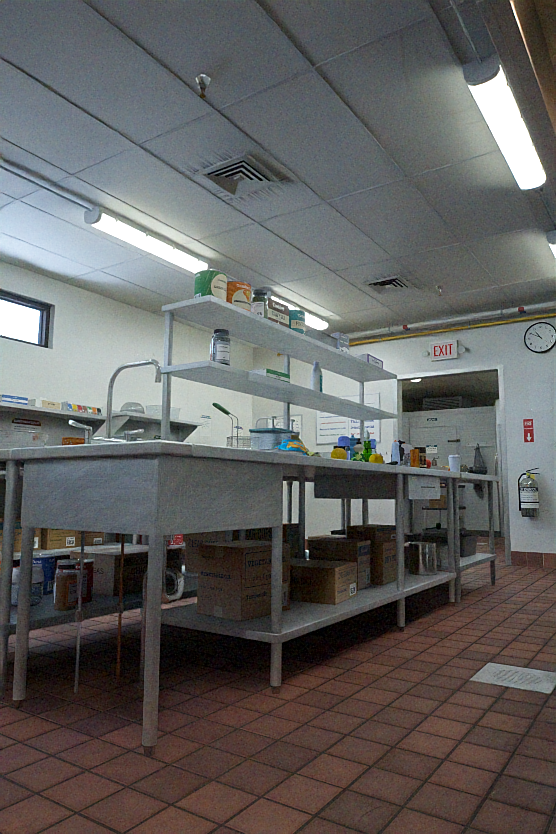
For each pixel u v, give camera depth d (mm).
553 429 6202
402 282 5808
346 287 5987
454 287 5951
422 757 1688
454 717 1994
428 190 4045
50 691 2212
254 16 2565
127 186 4027
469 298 6281
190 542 3671
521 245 4924
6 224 4614
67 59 2829
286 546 2716
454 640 3054
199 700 2139
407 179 3899
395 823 1345
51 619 2300
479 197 4131
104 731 1850
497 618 3591
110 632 3155
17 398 5141
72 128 3377
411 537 4936
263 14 2549
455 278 5702
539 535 6161
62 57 2816
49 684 2292
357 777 1569
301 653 2783
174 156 3660
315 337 3615
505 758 1681
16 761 1633
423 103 3136
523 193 4060
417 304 6503
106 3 2498
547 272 5519
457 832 1308
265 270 5547
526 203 4206
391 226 4602
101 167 3790
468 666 2587
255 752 1716
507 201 4182
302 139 3472
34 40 2707
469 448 10797
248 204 4270
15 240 4912
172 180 3947
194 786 1509
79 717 1962
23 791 1469
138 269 5546
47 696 2158
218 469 2003
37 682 2315
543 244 4899
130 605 2634
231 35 2675
